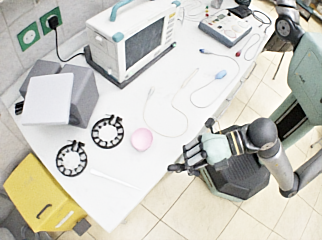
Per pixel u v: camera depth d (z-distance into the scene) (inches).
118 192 22.17
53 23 23.74
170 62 32.23
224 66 33.03
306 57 22.30
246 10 41.76
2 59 20.48
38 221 27.95
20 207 28.37
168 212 53.85
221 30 35.12
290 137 38.71
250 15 43.24
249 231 51.62
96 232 48.93
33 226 27.13
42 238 36.73
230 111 71.84
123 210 21.23
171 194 56.44
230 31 35.31
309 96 24.18
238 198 50.40
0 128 26.51
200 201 55.99
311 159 22.48
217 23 36.14
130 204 21.64
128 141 25.28
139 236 49.77
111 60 25.56
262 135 17.10
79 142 24.04
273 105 75.36
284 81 83.03
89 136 25.09
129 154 24.49
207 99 29.40
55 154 23.44
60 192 31.52
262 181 49.75
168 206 54.69
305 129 33.98
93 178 22.63
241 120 70.44
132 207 21.51
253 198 57.06
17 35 20.36
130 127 26.22
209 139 18.52
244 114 71.80
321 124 23.07
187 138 26.18
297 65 24.67
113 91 28.64
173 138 26.01
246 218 53.80
